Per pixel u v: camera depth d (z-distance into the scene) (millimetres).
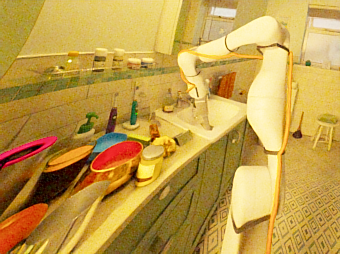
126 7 753
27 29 295
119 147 545
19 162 392
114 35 710
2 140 496
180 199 625
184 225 687
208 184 837
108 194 453
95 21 622
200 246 881
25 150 418
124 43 765
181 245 702
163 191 502
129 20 779
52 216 385
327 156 1753
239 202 260
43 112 528
